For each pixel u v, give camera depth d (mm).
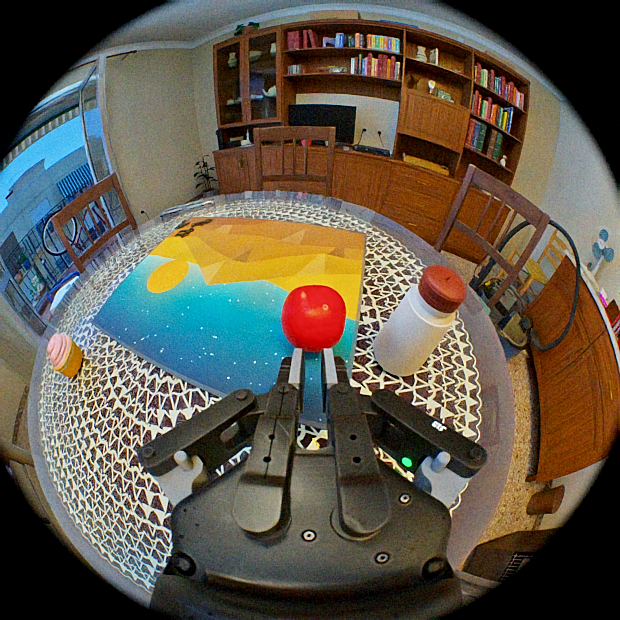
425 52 489
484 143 906
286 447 55
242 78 1033
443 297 120
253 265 294
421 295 137
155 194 1787
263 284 269
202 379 185
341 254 313
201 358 200
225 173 1865
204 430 63
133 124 994
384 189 1496
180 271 290
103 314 233
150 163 1503
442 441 53
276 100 1210
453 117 817
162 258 316
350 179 1546
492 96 469
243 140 1738
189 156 1964
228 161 1739
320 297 167
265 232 355
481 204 1160
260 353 207
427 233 1612
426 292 132
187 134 1727
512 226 1363
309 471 51
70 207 414
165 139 1492
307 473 50
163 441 54
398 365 181
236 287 266
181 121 1518
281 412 76
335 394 85
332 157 838
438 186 1258
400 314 162
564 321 537
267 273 283
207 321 230
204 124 1753
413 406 73
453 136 948
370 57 680
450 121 860
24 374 501
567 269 517
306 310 161
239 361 200
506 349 784
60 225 394
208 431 63
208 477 55
